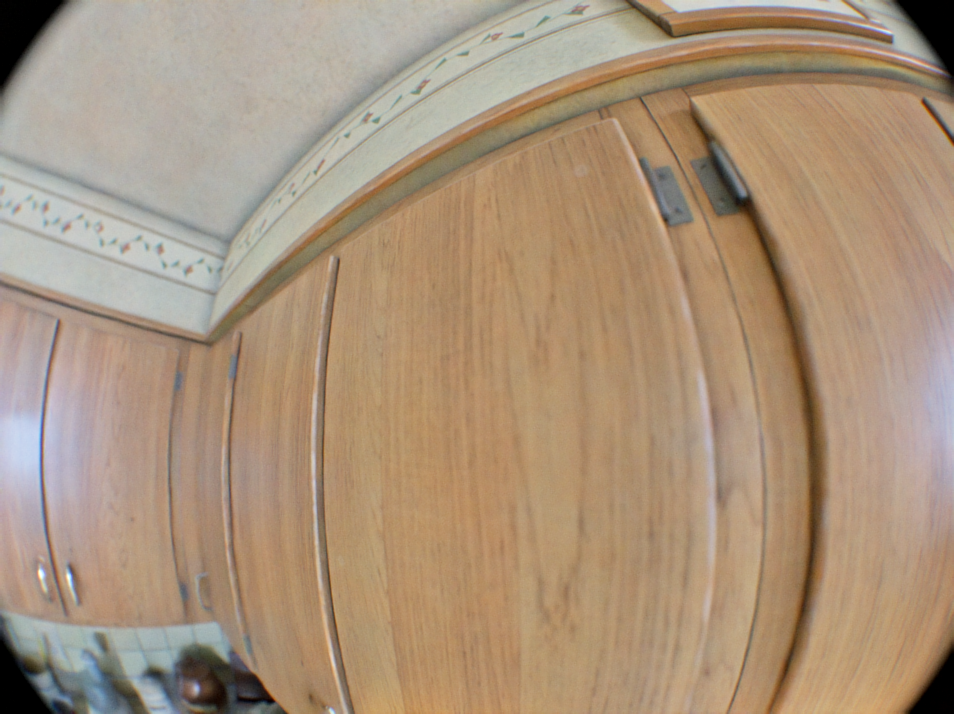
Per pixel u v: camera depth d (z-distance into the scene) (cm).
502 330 19.5
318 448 29.0
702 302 14.9
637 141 18.4
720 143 13.8
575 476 15.5
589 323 16.7
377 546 21.6
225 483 45.1
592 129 18.7
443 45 33.6
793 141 10.7
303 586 26.3
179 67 22.9
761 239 13.3
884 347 7.5
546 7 23.9
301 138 47.8
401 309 24.8
